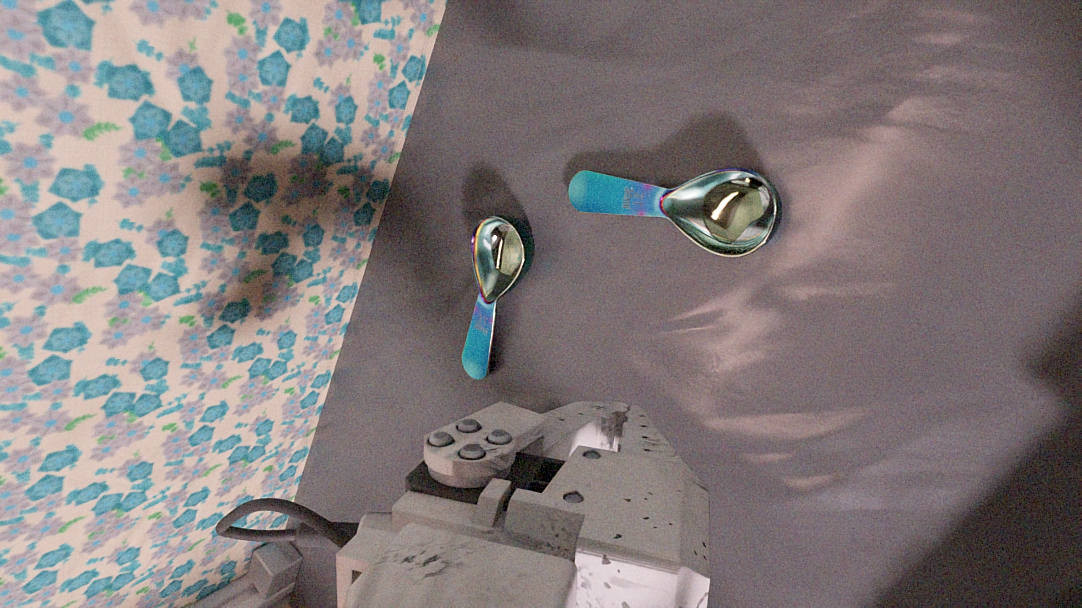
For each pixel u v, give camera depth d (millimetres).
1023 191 233
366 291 474
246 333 411
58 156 264
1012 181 235
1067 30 219
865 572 288
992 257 242
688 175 310
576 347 366
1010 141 233
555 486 121
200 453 443
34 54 237
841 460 286
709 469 327
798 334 289
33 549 373
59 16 237
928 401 262
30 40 234
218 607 560
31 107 246
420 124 414
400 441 477
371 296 471
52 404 328
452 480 126
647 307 334
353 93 368
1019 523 249
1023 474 246
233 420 451
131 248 313
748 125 289
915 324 261
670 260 322
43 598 403
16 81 238
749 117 288
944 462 262
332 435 531
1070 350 232
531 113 360
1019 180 233
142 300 335
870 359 273
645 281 332
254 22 297
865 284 270
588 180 333
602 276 348
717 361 315
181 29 273
